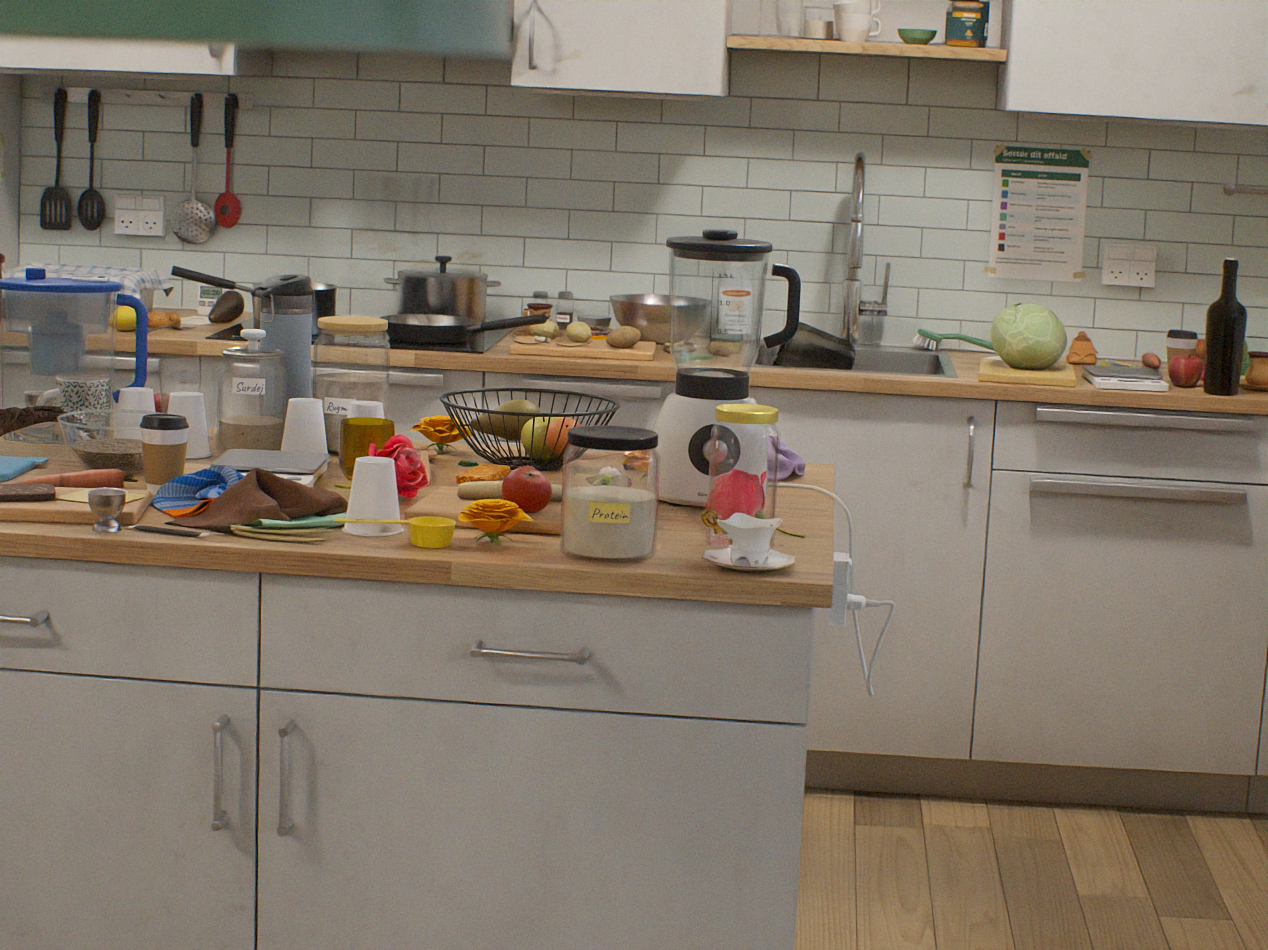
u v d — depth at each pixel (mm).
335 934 2983
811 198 5376
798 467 3611
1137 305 5353
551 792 2931
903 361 5314
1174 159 5297
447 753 2934
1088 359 5227
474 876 2956
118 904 3001
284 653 2932
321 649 2927
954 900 4397
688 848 2928
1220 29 4913
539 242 5442
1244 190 5246
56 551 2915
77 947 3015
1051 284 5366
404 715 2931
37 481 3179
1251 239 5310
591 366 4872
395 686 2926
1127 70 4942
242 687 2950
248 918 2989
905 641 4932
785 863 2921
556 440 3519
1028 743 4945
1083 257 5347
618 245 5428
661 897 2940
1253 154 5281
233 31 796
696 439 3271
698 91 5022
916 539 4898
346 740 2942
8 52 5128
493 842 2947
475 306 5267
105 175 5499
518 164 5418
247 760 2957
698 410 3284
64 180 5509
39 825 2994
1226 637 4877
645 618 2888
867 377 4835
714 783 2912
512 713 2919
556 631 2899
